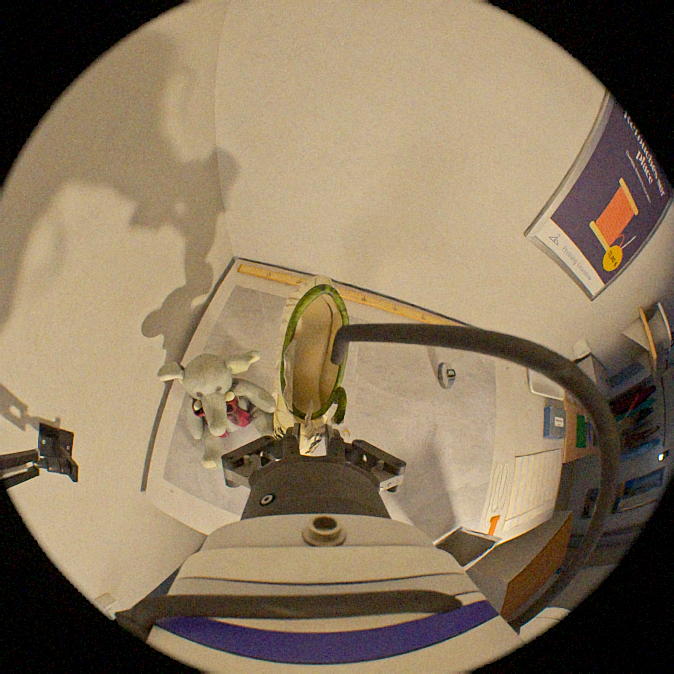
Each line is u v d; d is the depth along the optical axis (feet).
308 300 0.640
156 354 1.369
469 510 1.403
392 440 1.674
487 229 1.339
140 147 0.511
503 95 0.403
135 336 1.088
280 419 0.796
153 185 0.788
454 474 1.580
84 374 0.625
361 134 1.007
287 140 1.105
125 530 0.622
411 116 0.811
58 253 0.319
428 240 1.626
